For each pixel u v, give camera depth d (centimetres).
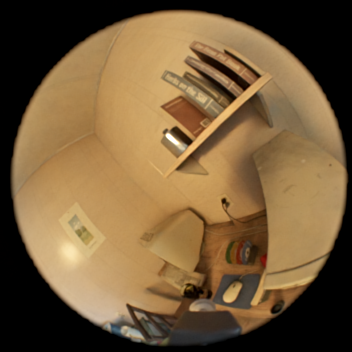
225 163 46.5
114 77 39.6
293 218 7.2
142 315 28.7
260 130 29.7
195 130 31.1
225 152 43.5
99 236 58.7
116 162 98.5
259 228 39.6
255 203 48.7
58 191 47.9
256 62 12.2
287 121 20.1
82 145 79.1
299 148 11.4
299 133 18.5
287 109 17.4
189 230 58.8
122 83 41.7
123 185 93.1
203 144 46.7
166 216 103.7
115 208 78.9
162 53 23.3
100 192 76.4
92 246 50.5
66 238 37.7
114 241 64.5
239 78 14.8
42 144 29.7
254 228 42.5
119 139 75.4
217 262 42.9
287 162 13.9
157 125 52.0
